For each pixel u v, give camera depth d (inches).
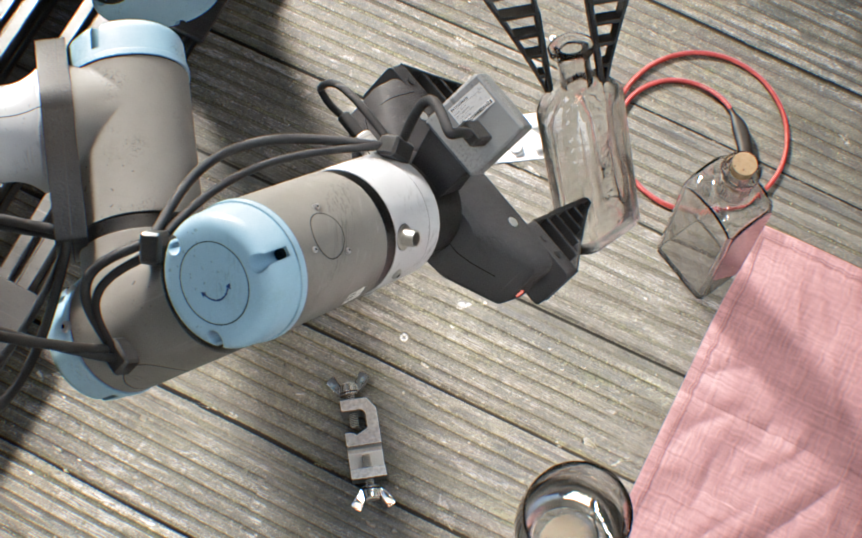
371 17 49.95
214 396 45.56
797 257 47.25
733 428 45.36
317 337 46.23
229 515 44.35
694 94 49.16
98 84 30.34
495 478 44.83
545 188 47.97
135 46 30.74
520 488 44.74
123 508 44.36
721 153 48.46
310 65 49.33
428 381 45.81
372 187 29.27
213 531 44.18
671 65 49.50
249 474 44.77
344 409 44.59
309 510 44.43
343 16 49.95
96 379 29.65
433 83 34.90
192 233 26.66
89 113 30.07
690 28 49.98
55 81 30.20
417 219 29.90
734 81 49.34
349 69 49.29
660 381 45.89
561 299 46.74
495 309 46.60
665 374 45.97
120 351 28.48
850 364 46.08
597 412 45.54
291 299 26.60
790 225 47.66
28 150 30.06
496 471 44.90
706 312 46.65
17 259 45.68
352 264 28.06
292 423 45.32
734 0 50.38
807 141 48.66
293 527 44.26
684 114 48.91
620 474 44.91
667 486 44.75
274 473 44.79
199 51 49.46
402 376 45.85
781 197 47.98
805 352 46.20
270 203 27.15
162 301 28.13
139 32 30.91
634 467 44.98
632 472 44.93
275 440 45.13
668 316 46.59
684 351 46.22
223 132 48.49
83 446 44.97
